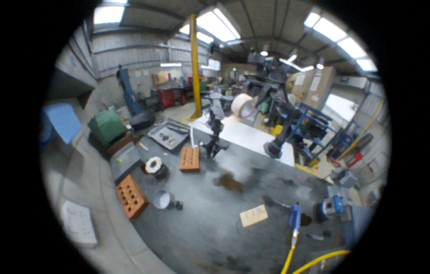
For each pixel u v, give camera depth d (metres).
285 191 0.302
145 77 2.241
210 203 0.292
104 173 0.239
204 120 1.008
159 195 0.276
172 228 0.197
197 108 2.402
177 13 0.849
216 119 0.347
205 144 0.302
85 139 0.178
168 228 0.194
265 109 3.018
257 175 0.389
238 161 0.460
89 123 0.187
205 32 1.274
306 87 1.196
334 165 1.080
